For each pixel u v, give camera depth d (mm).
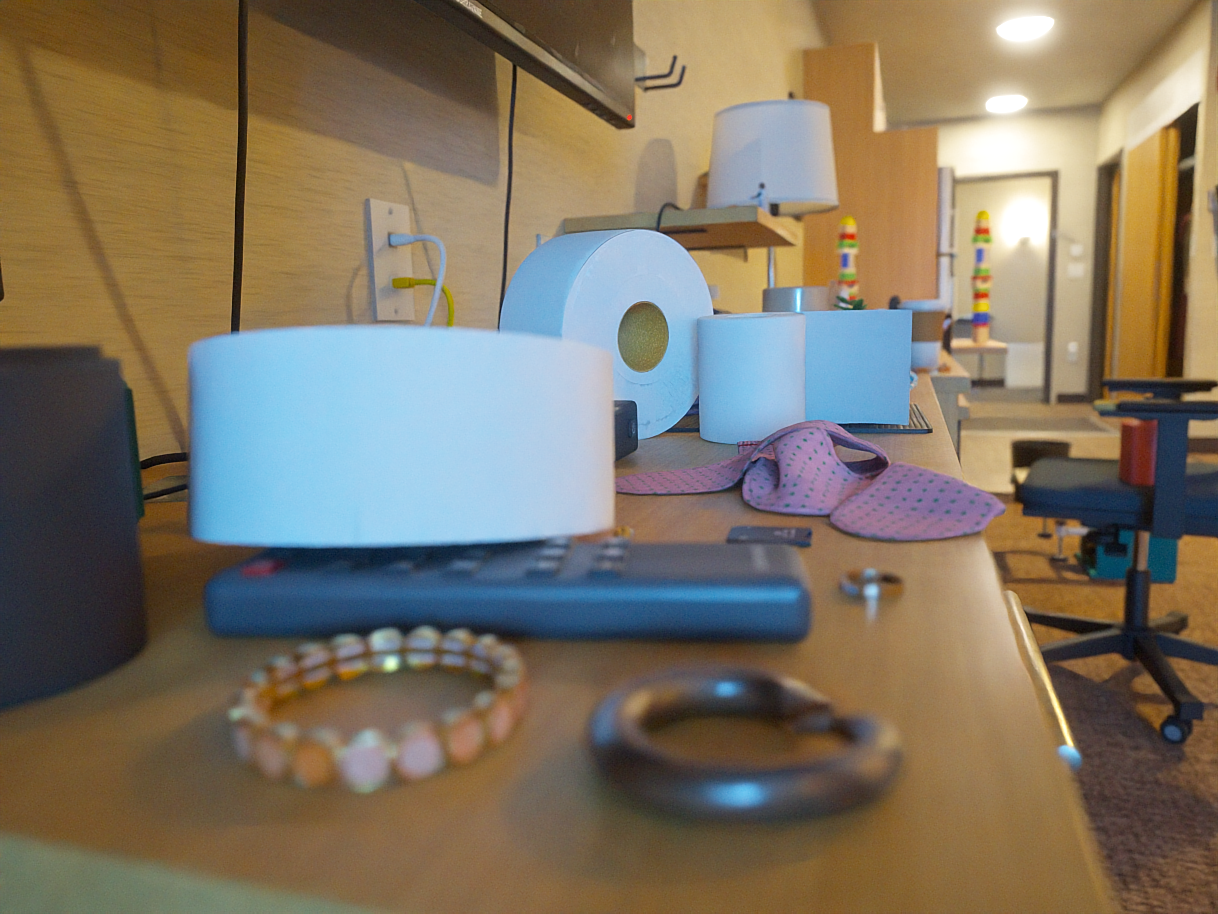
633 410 559
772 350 598
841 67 4273
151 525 407
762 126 1786
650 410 654
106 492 228
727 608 236
